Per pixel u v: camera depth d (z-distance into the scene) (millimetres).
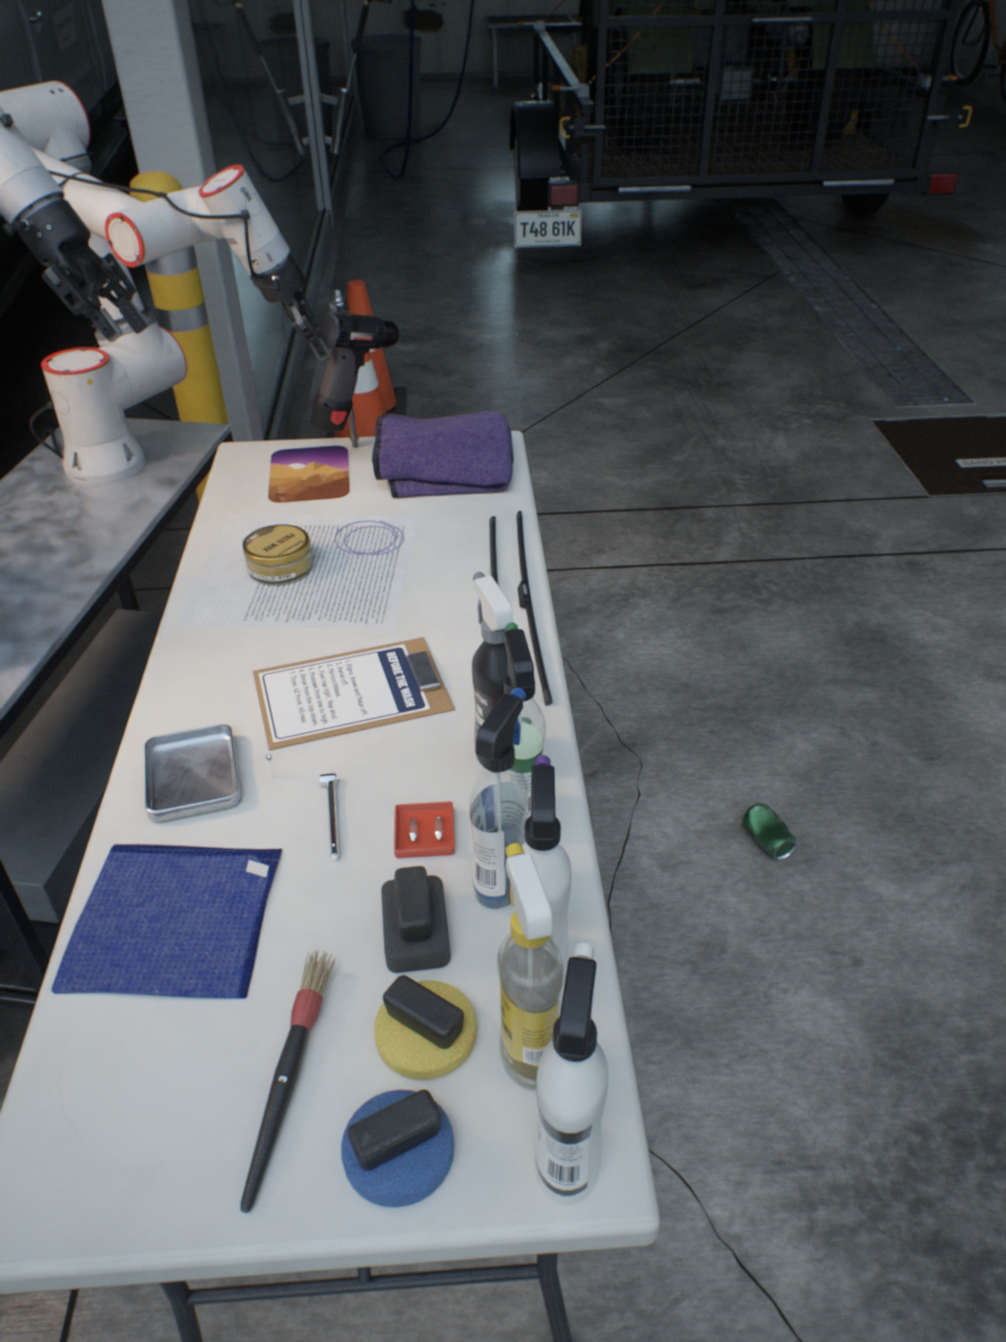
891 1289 1508
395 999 984
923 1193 1613
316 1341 1464
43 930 1754
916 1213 1590
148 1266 859
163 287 2335
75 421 1877
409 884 1081
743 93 4838
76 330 4509
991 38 7831
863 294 4747
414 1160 897
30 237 1273
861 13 4198
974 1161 1650
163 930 1109
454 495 1846
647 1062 1789
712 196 4642
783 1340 1458
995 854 2142
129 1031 1022
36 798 1856
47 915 1752
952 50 7608
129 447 1954
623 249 5301
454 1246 871
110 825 1236
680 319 4528
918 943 1973
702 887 2084
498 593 1164
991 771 2331
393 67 7005
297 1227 876
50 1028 1026
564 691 1422
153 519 1840
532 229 4679
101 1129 944
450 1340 1463
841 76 4691
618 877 2107
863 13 4198
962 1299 1496
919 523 3169
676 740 2423
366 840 1213
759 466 3468
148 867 1178
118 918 1122
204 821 1240
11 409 3887
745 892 2073
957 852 2148
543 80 5899
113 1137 938
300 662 1471
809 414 3777
